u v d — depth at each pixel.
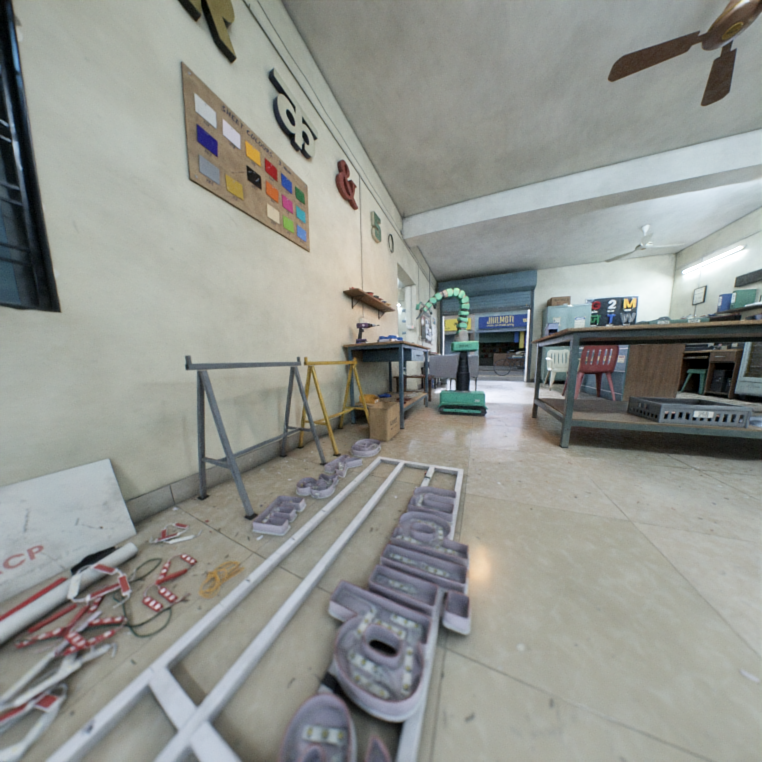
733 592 0.451
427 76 1.552
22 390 0.530
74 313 0.609
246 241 1.116
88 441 0.648
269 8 1.087
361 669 0.355
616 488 0.902
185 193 0.846
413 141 2.096
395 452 1.426
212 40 0.862
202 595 0.496
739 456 1.112
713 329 1.003
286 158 1.300
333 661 0.367
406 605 0.461
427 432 1.817
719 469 0.992
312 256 1.593
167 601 0.486
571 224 3.428
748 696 0.297
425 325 4.937
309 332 1.621
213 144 0.908
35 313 0.542
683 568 0.522
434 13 1.219
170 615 0.452
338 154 1.786
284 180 1.285
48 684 0.314
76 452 0.624
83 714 0.301
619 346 2.781
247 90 1.031
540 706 0.315
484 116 1.844
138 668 0.362
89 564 0.568
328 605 0.492
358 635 0.405
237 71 0.975
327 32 1.295
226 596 0.506
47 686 0.312
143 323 0.765
